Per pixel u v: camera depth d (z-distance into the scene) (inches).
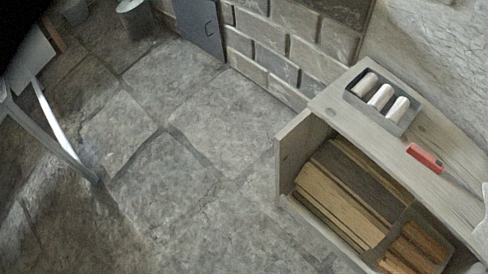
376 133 31.68
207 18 49.48
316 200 46.28
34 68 55.64
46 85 59.25
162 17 61.58
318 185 44.86
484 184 30.92
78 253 49.68
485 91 26.61
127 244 51.22
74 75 60.27
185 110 58.84
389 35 30.09
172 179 54.98
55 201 51.58
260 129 58.75
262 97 60.72
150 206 53.35
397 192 44.97
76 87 59.22
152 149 56.17
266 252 53.12
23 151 53.59
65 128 56.09
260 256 52.85
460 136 32.75
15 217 49.31
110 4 68.99
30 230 49.17
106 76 60.37
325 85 46.82
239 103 60.03
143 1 53.33
